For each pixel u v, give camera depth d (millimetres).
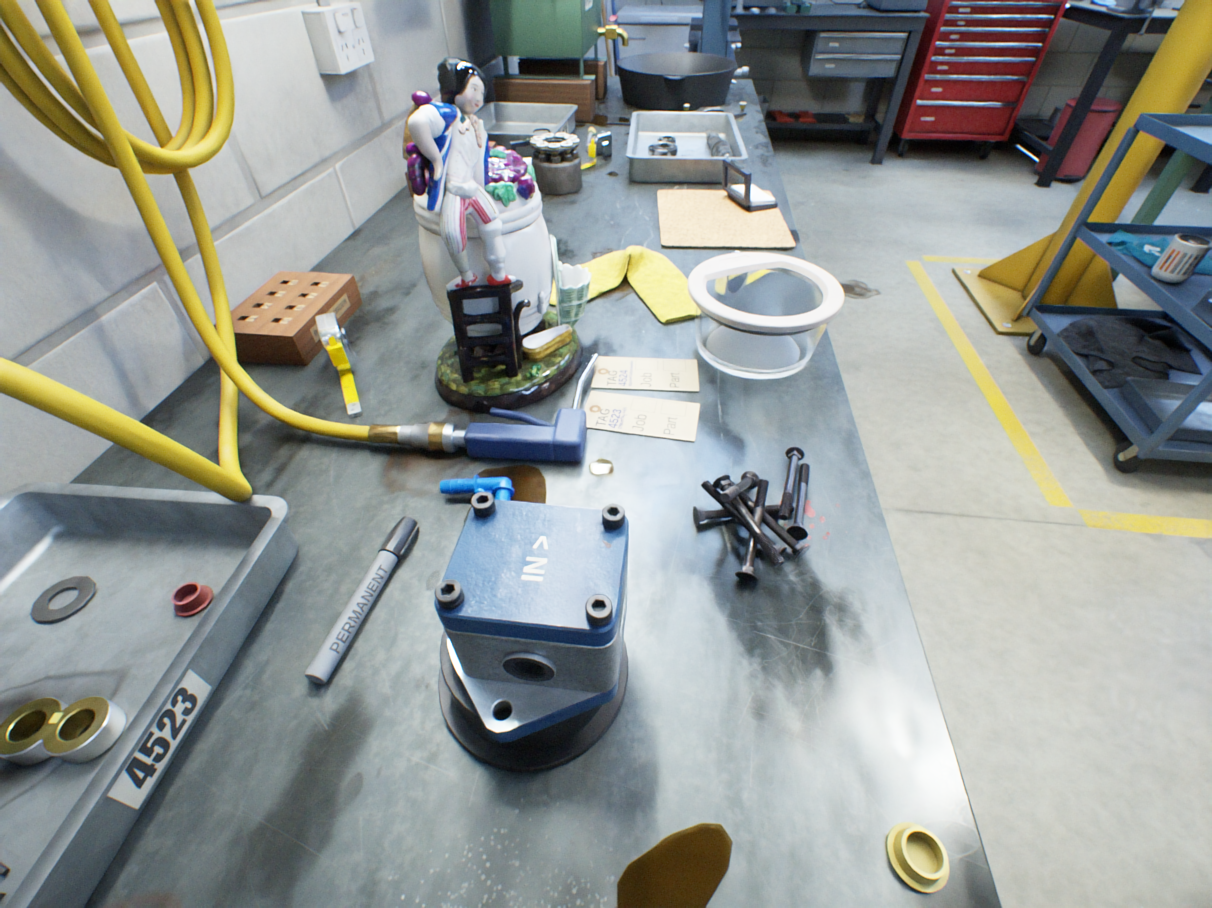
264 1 726
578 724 340
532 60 1591
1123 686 1268
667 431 562
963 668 1300
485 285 522
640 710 365
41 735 335
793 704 368
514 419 560
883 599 425
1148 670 1295
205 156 536
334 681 380
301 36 797
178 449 316
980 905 293
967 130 3903
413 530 462
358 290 743
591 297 757
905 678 380
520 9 1290
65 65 500
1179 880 1012
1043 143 3677
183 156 518
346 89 911
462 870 304
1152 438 1585
